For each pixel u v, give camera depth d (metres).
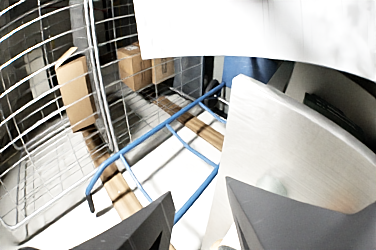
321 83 0.521
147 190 0.776
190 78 1.231
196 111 1.326
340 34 0.104
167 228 0.065
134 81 1.113
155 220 0.057
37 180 0.705
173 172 0.868
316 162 0.135
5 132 0.991
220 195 0.289
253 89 0.178
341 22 0.097
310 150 0.139
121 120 1.225
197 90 1.218
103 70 2.221
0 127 1.050
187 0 0.259
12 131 1.125
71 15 0.763
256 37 0.196
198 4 0.246
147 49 0.403
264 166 0.196
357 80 0.454
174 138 1.079
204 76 1.265
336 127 0.119
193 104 0.948
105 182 0.766
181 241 0.589
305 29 0.140
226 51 0.240
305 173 0.149
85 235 0.553
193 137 1.087
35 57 0.737
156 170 0.876
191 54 0.298
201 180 0.828
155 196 0.753
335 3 0.095
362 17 0.069
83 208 0.653
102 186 0.769
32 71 0.744
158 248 0.054
